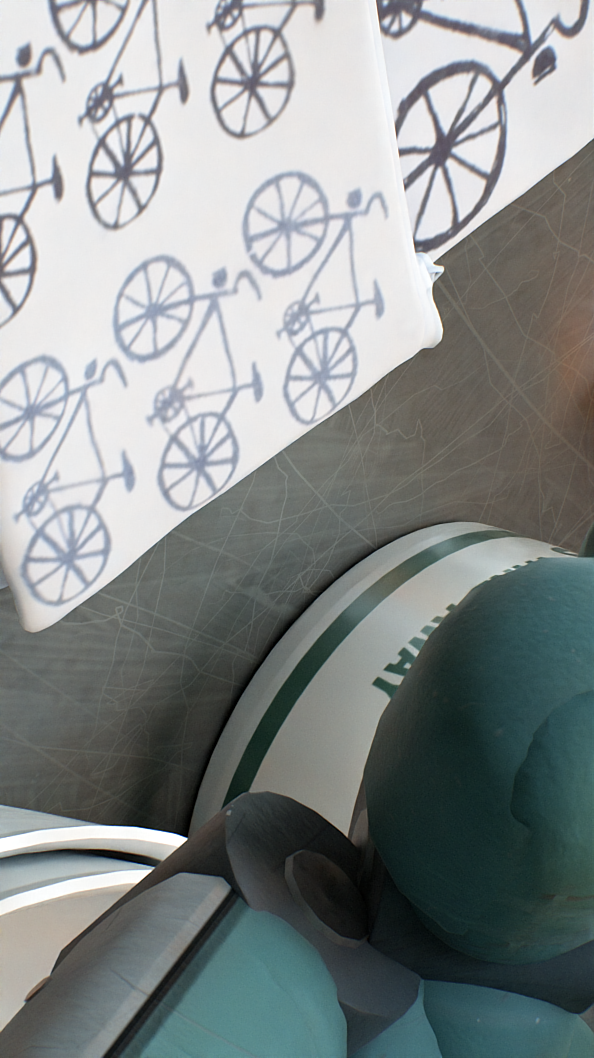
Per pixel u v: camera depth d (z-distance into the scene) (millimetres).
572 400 526
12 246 354
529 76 444
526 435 518
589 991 151
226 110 381
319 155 398
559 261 497
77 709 444
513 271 486
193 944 134
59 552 392
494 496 519
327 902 147
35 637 426
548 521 541
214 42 372
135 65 360
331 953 144
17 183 349
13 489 379
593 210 498
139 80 362
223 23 372
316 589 485
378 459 481
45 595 395
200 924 136
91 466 391
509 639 132
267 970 136
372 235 414
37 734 439
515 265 486
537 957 146
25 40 339
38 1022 125
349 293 416
